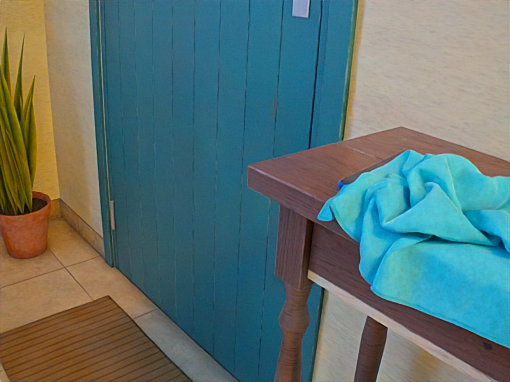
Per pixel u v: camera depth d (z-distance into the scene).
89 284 1.733
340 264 0.565
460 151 0.673
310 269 0.605
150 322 1.571
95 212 1.863
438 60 0.717
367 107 0.835
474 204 0.453
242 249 1.200
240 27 1.025
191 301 1.453
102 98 1.587
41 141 2.011
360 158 0.626
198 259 1.366
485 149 0.694
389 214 0.447
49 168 2.073
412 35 0.739
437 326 0.483
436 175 0.450
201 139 1.223
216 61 1.110
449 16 0.686
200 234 1.328
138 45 1.351
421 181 0.463
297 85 0.943
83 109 1.734
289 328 0.653
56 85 1.889
